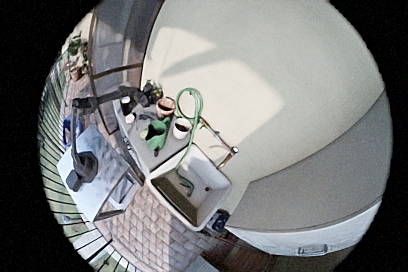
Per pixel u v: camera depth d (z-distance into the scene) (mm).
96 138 430
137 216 872
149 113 737
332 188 180
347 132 226
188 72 603
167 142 702
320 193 215
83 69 863
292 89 349
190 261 781
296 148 447
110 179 395
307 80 290
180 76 655
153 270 467
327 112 285
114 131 1186
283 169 530
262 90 431
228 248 1100
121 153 1156
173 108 756
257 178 689
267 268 433
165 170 721
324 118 304
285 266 349
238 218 464
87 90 1063
